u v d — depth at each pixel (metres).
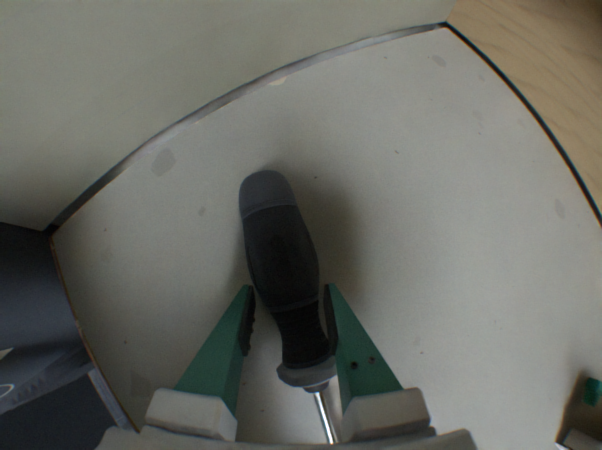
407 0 0.127
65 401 0.616
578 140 0.123
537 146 0.143
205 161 0.133
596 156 0.113
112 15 0.058
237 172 0.132
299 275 0.091
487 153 0.138
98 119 0.094
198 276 0.119
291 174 0.131
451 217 0.127
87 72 0.070
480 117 0.145
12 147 0.067
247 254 0.103
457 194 0.130
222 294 0.118
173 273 0.119
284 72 0.169
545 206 0.130
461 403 0.102
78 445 0.534
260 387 0.107
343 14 0.121
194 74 0.112
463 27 0.161
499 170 0.135
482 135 0.141
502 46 0.141
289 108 0.141
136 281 0.118
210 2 0.077
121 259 0.121
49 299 0.191
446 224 0.126
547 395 0.098
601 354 0.101
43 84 0.059
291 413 0.104
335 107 0.142
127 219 0.126
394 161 0.134
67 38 0.053
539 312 0.113
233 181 0.130
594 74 0.087
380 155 0.135
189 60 0.101
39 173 0.089
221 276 0.120
